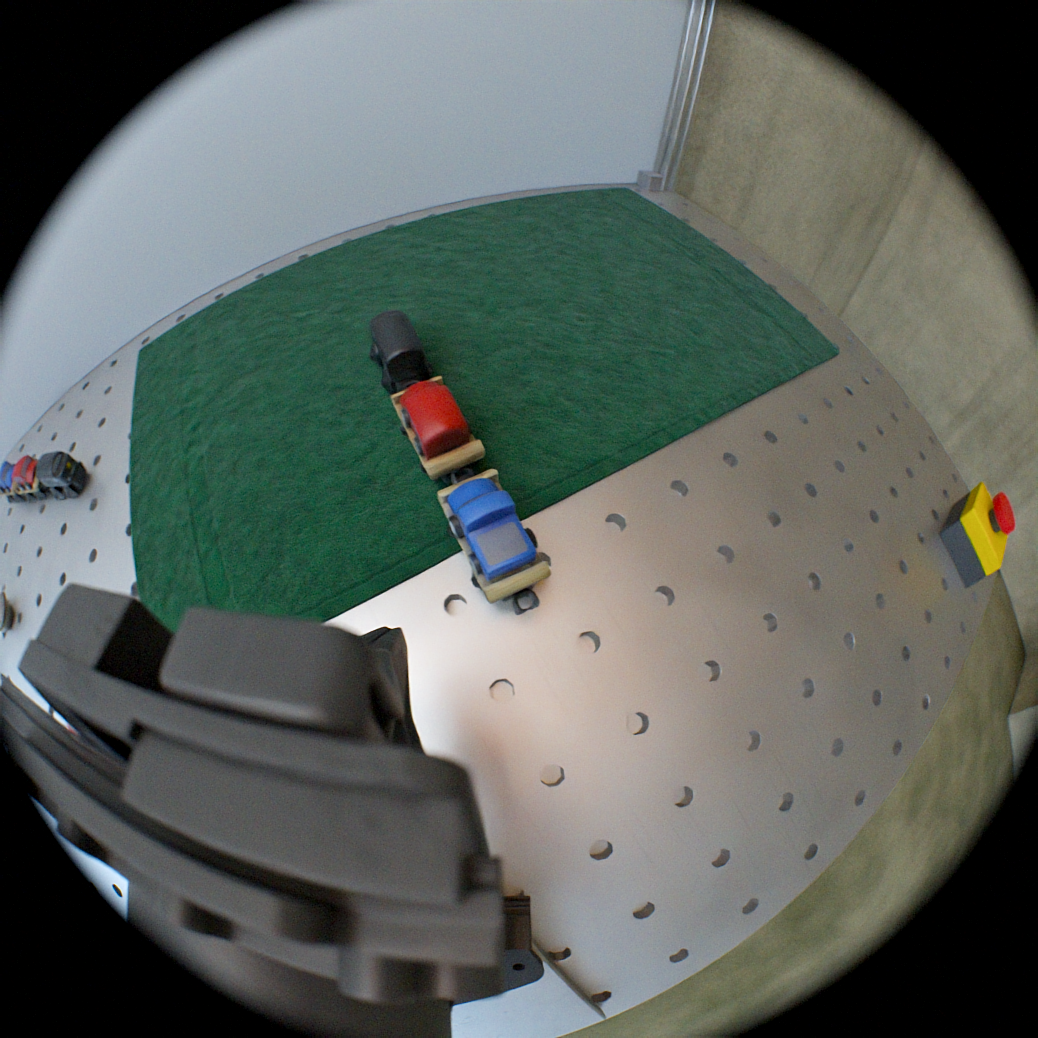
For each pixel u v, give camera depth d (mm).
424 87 282
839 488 286
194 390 290
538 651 226
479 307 336
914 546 268
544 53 280
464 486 217
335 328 321
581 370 309
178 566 225
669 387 308
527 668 221
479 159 400
